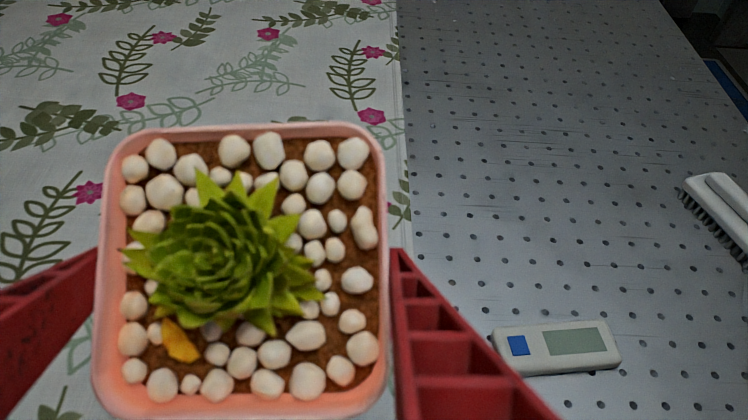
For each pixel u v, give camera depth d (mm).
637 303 460
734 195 503
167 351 156
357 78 640
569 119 623
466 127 597
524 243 493
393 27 724
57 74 597
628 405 398
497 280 463
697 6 2510
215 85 608
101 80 596
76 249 447
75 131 539
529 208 523
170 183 154
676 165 585
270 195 149
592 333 417
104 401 141
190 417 139
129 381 149
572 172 563
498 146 581
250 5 730
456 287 455
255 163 159
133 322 153
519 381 90
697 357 430
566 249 493
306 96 608
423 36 717
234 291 140
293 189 153
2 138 524
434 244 484
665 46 755
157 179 154
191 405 150
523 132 603
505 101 636
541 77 676
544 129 607
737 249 498
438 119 603
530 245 492
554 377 408
